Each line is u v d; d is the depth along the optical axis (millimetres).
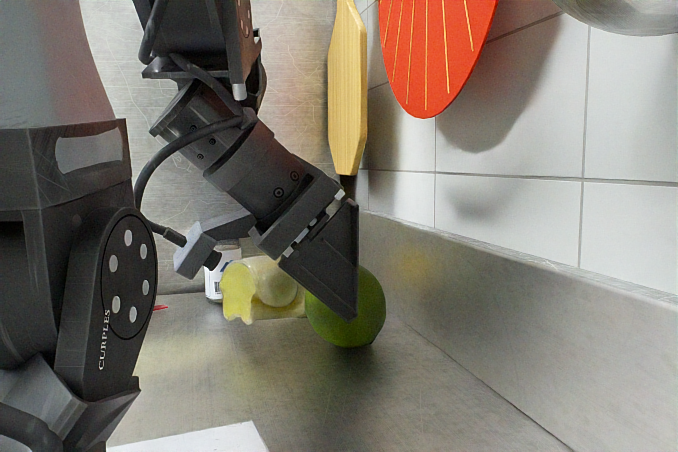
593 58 304
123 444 317
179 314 584
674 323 234
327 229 411
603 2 207
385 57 513
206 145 379
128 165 205
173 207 683
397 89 487
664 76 259
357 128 581
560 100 332
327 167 727
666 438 241
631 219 283
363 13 692
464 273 415
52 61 159
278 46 692
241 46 350
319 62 708
